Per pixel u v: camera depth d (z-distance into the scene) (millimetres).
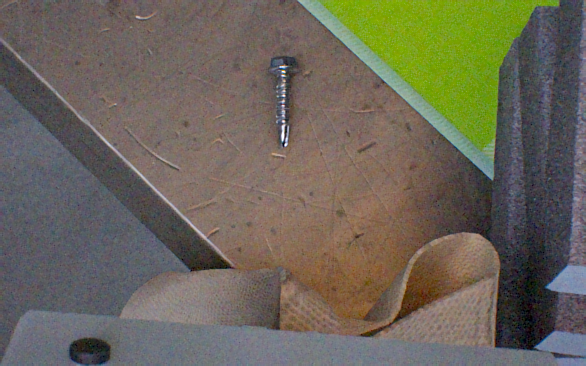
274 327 296
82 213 1286
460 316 303
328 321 284
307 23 463
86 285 1269
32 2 460
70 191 1291
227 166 448
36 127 1306
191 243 459
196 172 447
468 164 452
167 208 446
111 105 452
